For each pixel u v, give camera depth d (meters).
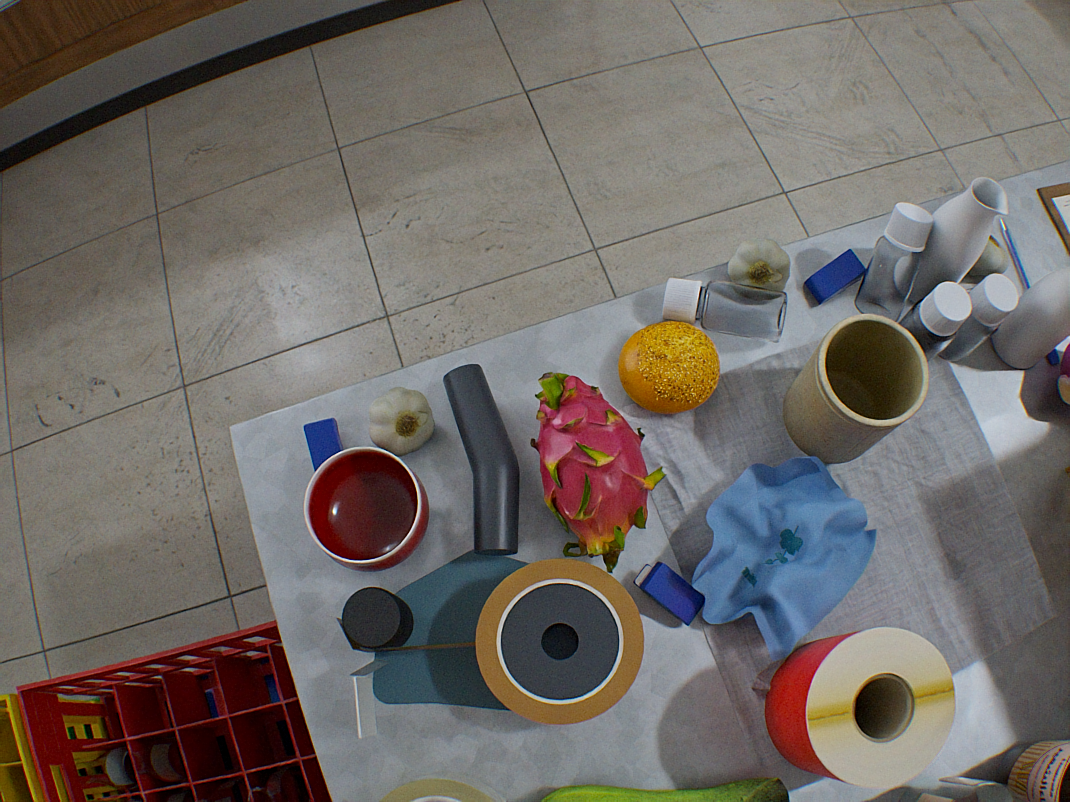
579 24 1.757
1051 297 0.551
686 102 1.677
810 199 1.592
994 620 0.564
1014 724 0.536
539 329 0.653
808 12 1.772
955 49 1.743
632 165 1.623
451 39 1.748
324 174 1.630
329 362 1.490
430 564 0.592
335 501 0.595
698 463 0.613
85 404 1.471
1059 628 0.559
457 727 0.552
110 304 1.543
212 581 1.356
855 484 0.605
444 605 0.579
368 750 0.547
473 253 1.561
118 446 1.441
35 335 1.525
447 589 0.583
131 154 1.670
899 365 0.563
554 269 1.545
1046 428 0.616
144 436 1.447
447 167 1.629
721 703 0.554
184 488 1.413
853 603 0.574
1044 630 0.560
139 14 1.442
